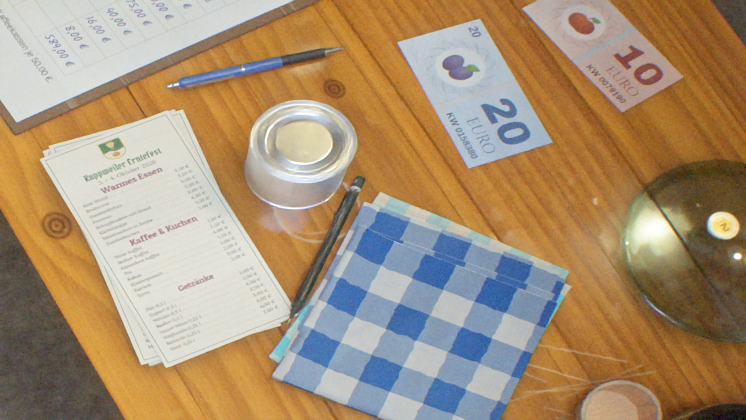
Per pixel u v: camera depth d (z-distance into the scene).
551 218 1.042
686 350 1.014
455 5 1.089
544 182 1.050
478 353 1.008
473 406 0.998
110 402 1.785
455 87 1.070
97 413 1.782
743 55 1.075
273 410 1.010
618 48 1.077
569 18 1.084
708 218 1.040
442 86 1.071
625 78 1.070
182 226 1.033
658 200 1.044
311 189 0.991
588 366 1.013
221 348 1.022
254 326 1.013
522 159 1.055
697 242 1.035
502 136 1.059
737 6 1.912
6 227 1.847
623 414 1.002
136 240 1.031
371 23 1.086
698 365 1.011
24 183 1.058
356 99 1.070
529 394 1.008
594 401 1.005
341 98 1.070
